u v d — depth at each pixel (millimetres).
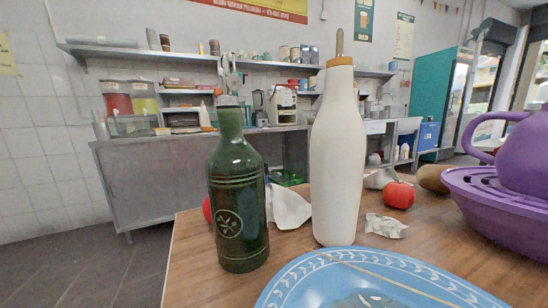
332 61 216
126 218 1417
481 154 310
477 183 292
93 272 1215
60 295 1057
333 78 219
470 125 315
